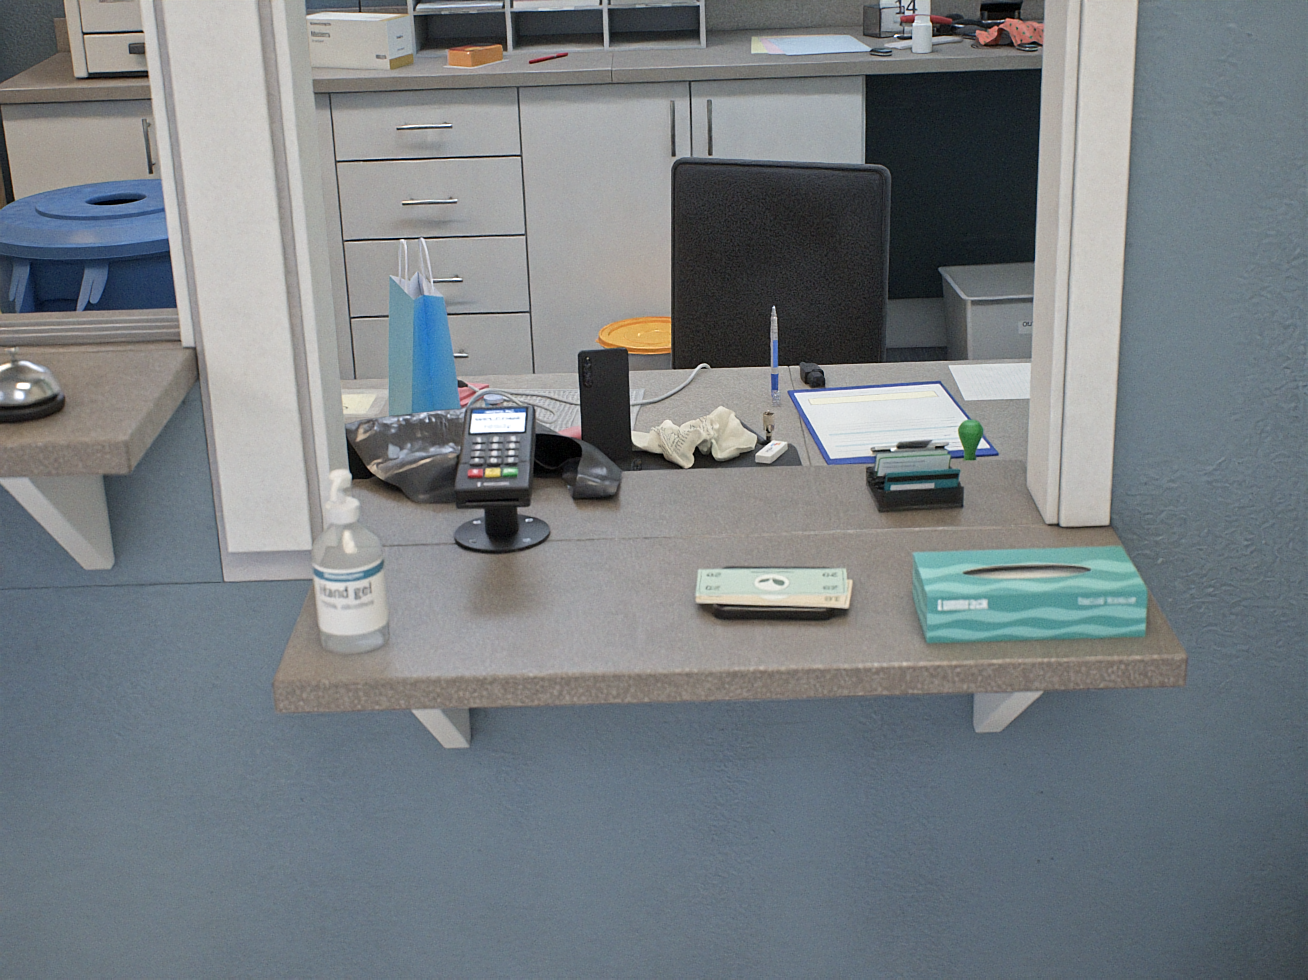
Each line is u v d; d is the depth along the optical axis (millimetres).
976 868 2358
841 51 4802
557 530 2234
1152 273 2095
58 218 4124
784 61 4707
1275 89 2025
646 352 4632
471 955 2403
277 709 1902
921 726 2290
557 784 2318
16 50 5290
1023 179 5412
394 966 2409
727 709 2282
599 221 4863
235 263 2078
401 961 2406
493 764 2309
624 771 2312
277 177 2059
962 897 2373
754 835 2342
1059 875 2362
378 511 2308
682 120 4773
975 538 2170
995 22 5100
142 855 2353
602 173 4820
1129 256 2089
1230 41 2008
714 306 3768
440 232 4874
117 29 4752
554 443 2531
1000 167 5400
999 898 2373
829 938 2394
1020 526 2200
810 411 2767
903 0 5124
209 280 2085
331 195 4841
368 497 2353
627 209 4852
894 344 5567
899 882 2365
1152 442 2164
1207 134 2042
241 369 2120
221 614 2240
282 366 2119
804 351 3726
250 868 2360
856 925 2387
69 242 4023
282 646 2254
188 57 2001
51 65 5056
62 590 2229
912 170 5403
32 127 4781
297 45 2060
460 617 2019
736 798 2324
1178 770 2310
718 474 2386
